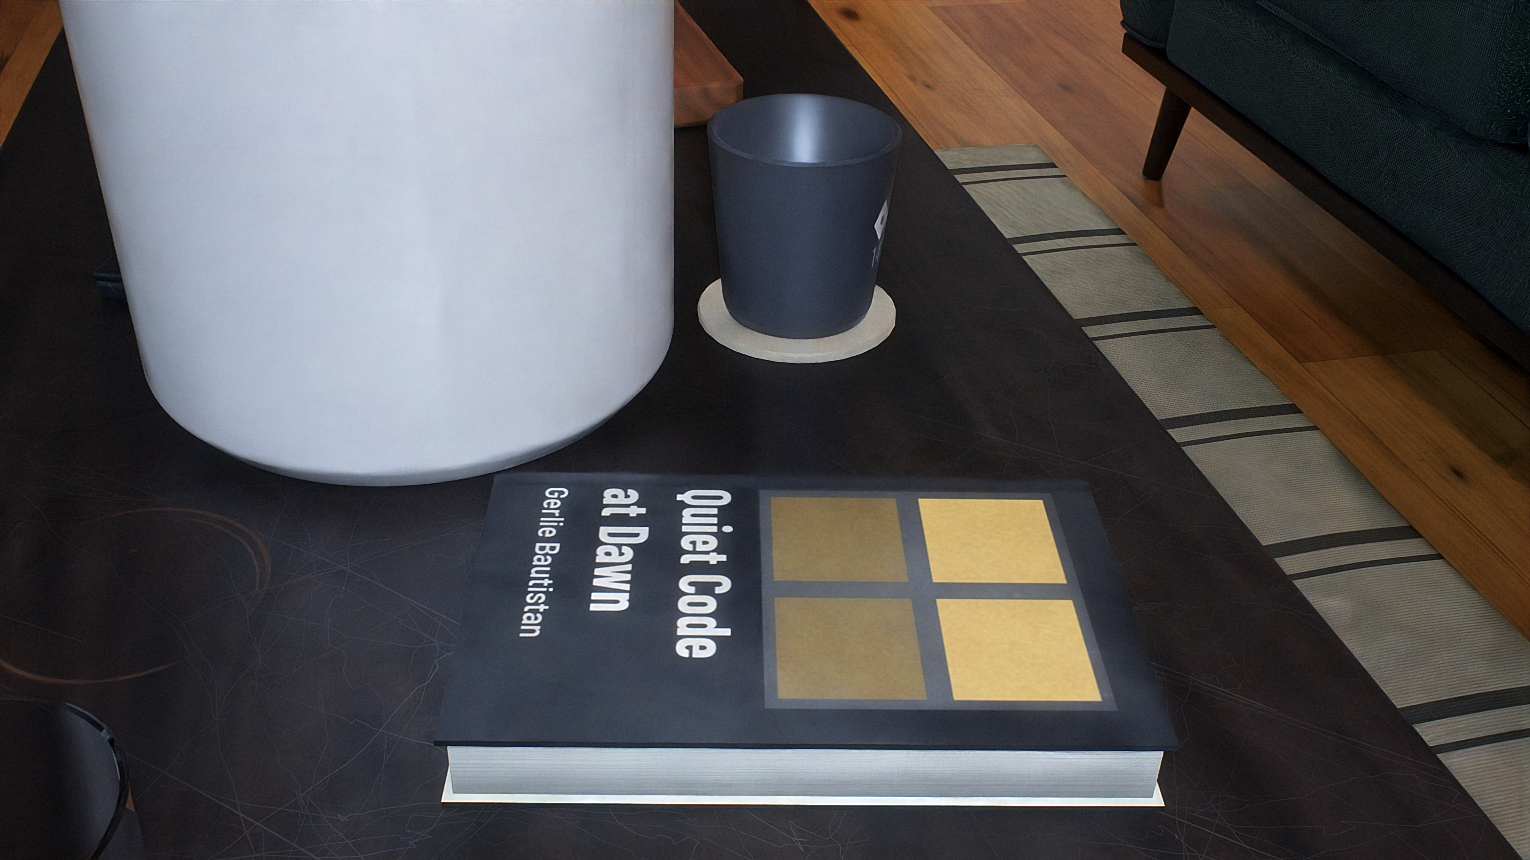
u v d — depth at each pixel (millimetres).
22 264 760
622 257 594
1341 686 516
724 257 698
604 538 531
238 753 477
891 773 460
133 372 673
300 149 510
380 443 576
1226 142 2030
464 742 446
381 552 567
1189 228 1794
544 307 571
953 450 635
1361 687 516
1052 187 1864
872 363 695
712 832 455
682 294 748
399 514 587
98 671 508
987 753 456
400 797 463
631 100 566
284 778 469
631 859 445
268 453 584
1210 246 1753
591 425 619
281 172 515
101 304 726
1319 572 1223
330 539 573
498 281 554
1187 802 469
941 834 456
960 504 554
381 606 540
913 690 469
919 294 754
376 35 491
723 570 518
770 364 692
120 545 566
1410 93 1320
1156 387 1465
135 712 492
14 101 2058
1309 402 1462
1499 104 1217
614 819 458
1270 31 1537
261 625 530
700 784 461
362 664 514
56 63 1010
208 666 511
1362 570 1224
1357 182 1414
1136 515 598
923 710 461
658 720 455
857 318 708
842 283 686
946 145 1995
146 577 551
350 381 560
